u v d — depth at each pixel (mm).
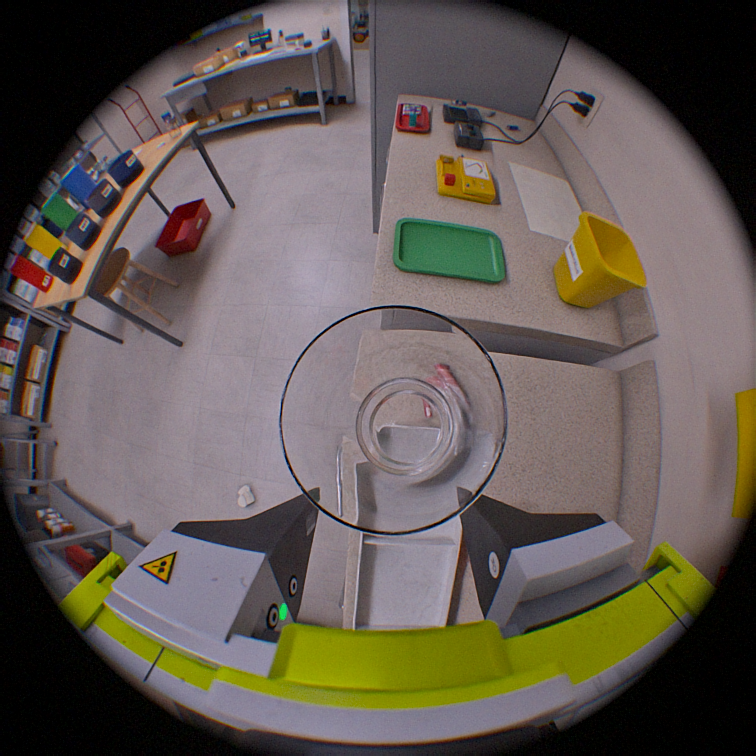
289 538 74
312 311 1370
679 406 253
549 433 361
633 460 322
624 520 307
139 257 1492
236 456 1206
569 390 375
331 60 1372
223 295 1395
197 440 1216
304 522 91
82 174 527
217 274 1429
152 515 1107
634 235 328
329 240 1474
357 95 2018
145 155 780
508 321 376
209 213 1526
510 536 64
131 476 1150
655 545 234
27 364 965
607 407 370
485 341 453
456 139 463
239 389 1278
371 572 314
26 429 1016
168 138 804
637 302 331
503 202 435
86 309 1404
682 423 243
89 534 722
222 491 1165
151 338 1339
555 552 51
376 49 407
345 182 1598
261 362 1309
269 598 53
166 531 57
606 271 259
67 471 1108
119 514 1086
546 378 379
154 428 1220
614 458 350
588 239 271
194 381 1284
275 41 1067
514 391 374
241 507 1151
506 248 407
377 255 397
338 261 1439
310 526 96
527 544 59
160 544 51
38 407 1049
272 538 66
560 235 422
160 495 1139
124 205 675
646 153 221
